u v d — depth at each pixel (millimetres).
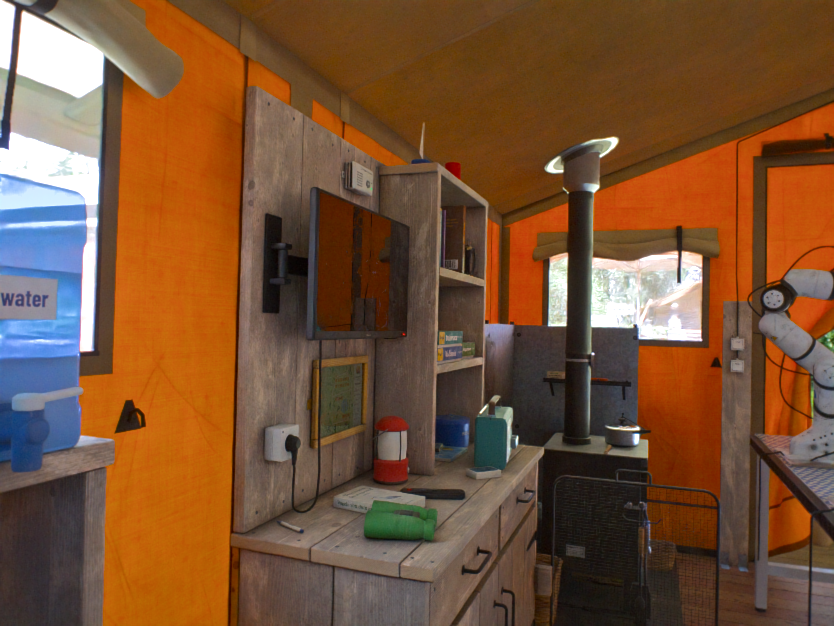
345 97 1931
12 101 911
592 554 2841
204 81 1328
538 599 2501
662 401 3615
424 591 1159
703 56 2330
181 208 1269
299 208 1494
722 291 3523
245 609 1296
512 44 1915
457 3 1637
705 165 3572
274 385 1404
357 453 1812
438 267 1870
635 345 3544
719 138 3549
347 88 1906
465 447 2293
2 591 694
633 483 2273
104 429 1095
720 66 2487
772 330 2379
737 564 3361
